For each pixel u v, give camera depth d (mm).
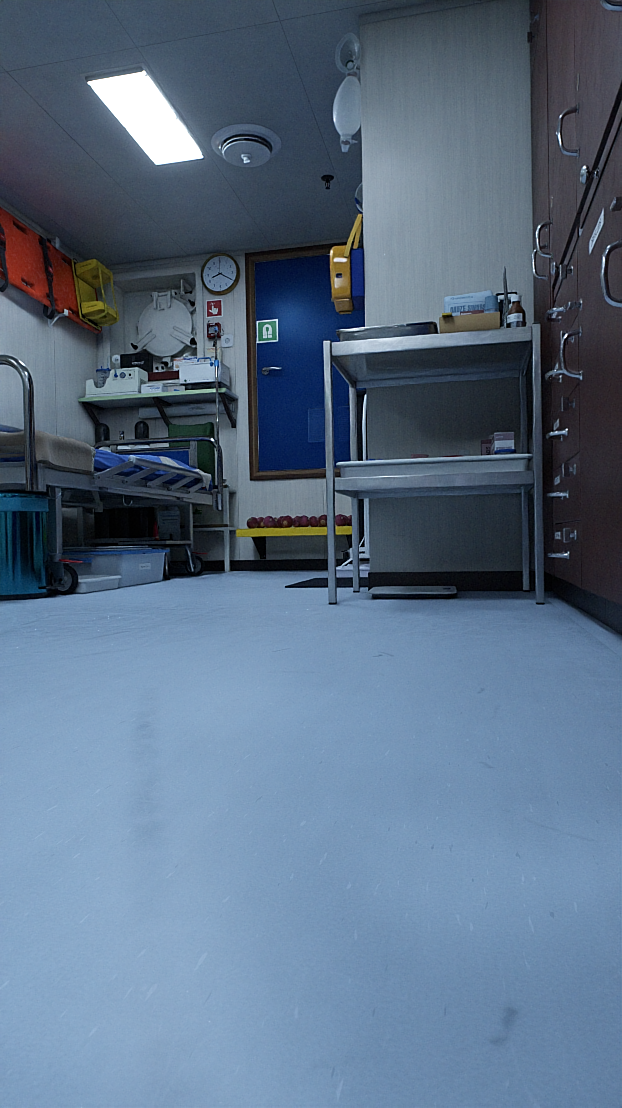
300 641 1436
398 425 2711
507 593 2526
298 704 886
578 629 1532
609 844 469
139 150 3606
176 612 2083
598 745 689
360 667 1132
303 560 4810
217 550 4950
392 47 2684
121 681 1057
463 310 2519
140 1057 283
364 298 2745
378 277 2715
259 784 598
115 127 3403
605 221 1270
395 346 2180
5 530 2667
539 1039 289
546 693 919
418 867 442
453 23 2634
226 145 3531
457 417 2663
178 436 4846
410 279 2689
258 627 1682
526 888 413
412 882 422
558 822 506
